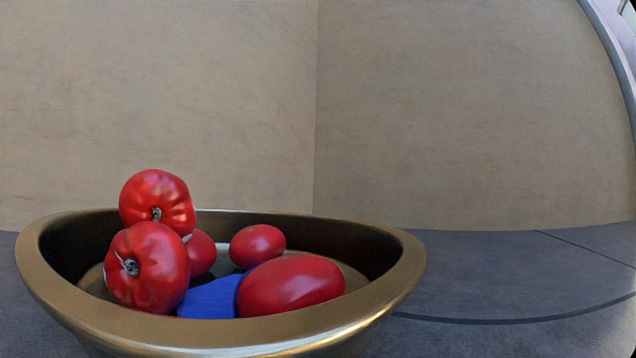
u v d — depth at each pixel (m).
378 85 0.973
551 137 0.467
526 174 0.551
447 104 0.773
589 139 0.312
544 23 0.380
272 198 0.890
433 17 0.787
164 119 0.501
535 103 0.510
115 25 0.306
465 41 0.699
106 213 0.213
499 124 0.630
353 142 1.035
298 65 1.050
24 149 0.146
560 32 0.320
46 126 0.201
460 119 0.739
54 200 0.230
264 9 0.810
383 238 0.246
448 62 0.762
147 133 0.460
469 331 0.131
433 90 0.811
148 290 0.127
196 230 0.295
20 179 0.138
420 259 0.114
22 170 0.144
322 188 1.118
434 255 0.416
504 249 0.367
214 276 0.281
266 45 0.841
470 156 0.710
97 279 0.148
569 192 0.400
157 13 0.409
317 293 0.150
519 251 0.323
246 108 0.768
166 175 0.207
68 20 0.167
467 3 0.657
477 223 0.672
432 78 0.812
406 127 0.884
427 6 0.800
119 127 0.387
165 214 0.203
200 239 0.278
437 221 0.776
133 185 0.178
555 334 0.058
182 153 0.558
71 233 0.124
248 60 0.761
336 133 1.095
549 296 0.118
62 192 0.252
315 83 1.192
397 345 0.140
